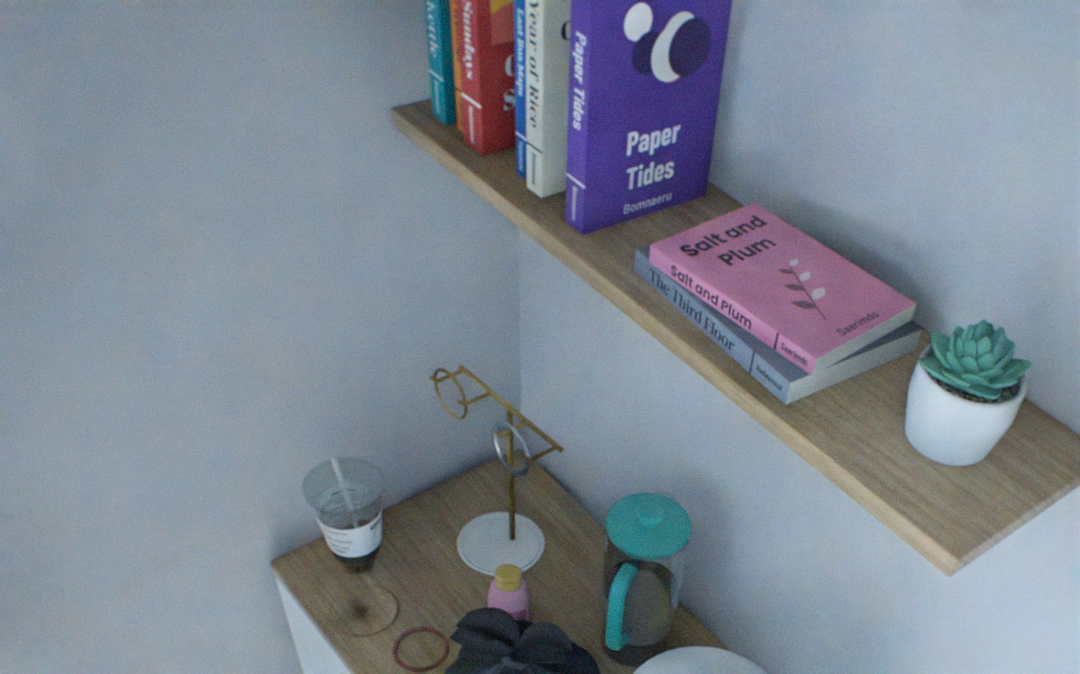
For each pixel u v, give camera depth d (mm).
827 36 840
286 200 1096
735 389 818
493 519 1471
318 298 1200
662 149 922
